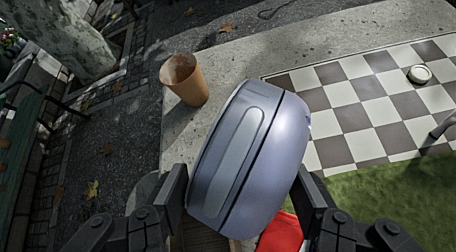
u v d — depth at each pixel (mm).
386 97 286
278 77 368
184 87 322
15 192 1356
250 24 1575
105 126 1568
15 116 1319
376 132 270
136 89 1651
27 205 1414
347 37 360
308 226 80
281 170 83
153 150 1299
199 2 1999
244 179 84
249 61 409
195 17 1881
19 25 1302
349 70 328
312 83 339
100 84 1883
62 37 1532
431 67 281
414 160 233
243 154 83
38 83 1798
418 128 251
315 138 295
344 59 340
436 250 184
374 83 303
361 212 230
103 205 1227
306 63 363
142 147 1340
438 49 289
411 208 212
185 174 113
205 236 277
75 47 1649
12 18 1242
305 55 372
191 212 109
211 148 90
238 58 423
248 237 99
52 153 1657
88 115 1704
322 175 269
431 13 324
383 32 340
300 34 400
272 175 83
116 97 1695
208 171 90
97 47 1803
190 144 362
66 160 1547
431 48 294
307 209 82
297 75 357
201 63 453
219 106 380
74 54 1686
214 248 266
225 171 84
